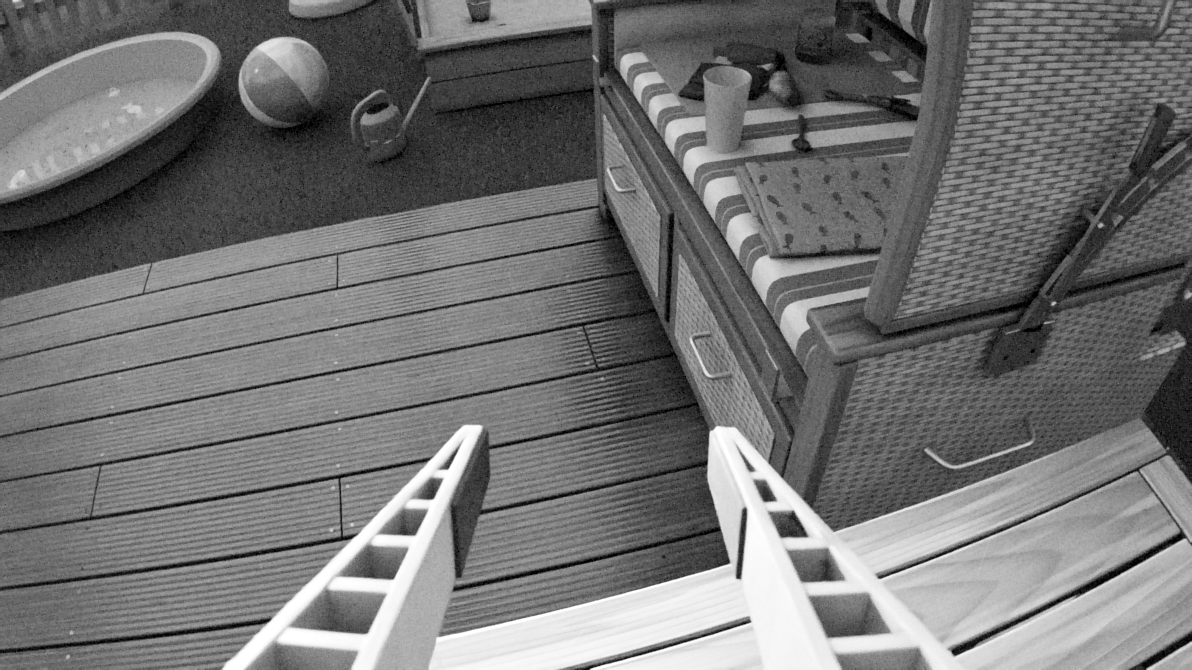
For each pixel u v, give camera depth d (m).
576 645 0.515
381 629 0.081
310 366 1.748
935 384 0.957
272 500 1.478
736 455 0.134
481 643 0.518
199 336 1.836
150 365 1.776
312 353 1.776
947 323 0.884
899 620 0.081
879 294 0.829
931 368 0.930
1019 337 0.912
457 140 2.409
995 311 0.896
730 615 0.526
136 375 1.743
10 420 1.644
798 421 1.027
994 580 0.526
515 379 1.696
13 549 1.375
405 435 1.591
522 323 1.821
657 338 1.768
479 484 0.138
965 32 0.606
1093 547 0.534
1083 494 0.576
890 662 0.076
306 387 1.699
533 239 2.055
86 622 1.265
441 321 1.837
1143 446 0.600
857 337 0.874
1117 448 0.602
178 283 1.995
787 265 1.153
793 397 1.056
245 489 1.497
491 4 3.003
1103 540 0.537
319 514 1.455
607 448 1.549
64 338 1.853
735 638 0.513
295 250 2.072
